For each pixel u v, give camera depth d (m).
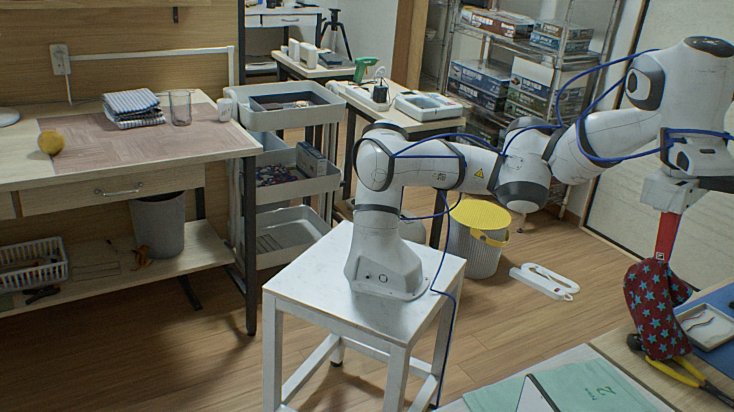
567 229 2.998
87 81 1.983
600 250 2.835
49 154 1.552
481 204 2.595
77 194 1.543
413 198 3.164
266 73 4.507
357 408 1.832
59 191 1.516
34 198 1.490
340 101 2.201
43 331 2.017
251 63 4.107
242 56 2.232
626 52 2.622
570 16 2.450
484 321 2.272
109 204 2.207
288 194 2.190
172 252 2.115
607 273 2.656
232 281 2.365
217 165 2.374
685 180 0.899
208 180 2.381
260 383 1.891
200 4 1.905
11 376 1.826
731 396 0.948
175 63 2.112
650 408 0.904
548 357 2.118
